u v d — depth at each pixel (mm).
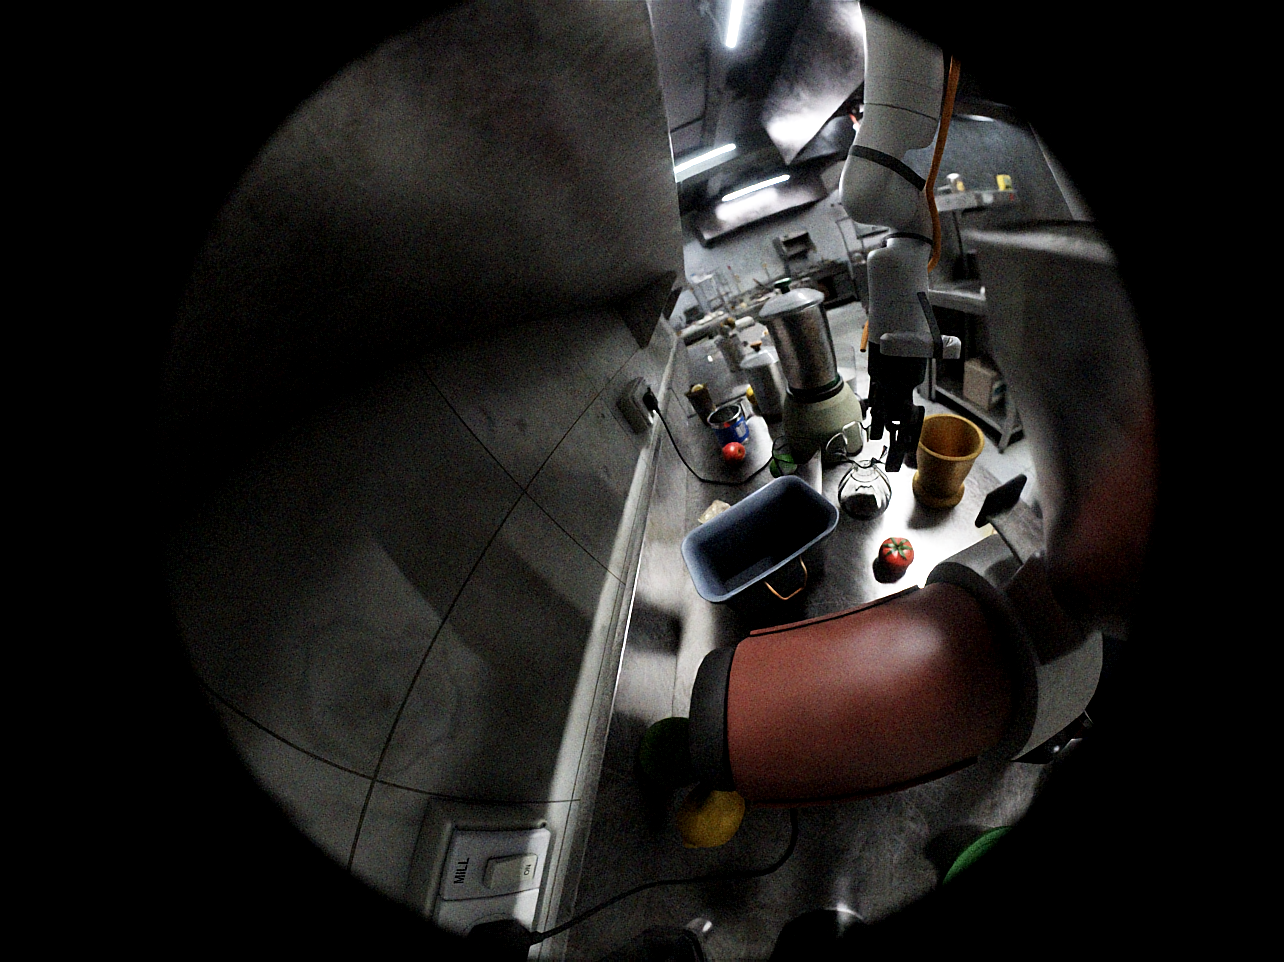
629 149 89
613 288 534
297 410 75
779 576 313
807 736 73
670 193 174
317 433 96
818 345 385
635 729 223
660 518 500
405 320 121
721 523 383
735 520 382
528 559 246
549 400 365
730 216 3069
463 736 107
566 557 295
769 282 4258
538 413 336
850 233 3217
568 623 256
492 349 285
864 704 70
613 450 489
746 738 86
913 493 335
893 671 73
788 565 300
